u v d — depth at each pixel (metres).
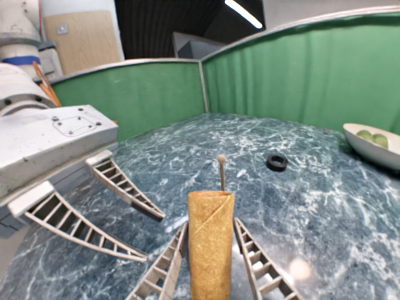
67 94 0.374
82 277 0.065
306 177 0.187
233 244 0.120
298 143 0.317
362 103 0.209
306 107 0.434
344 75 0.230
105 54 0.594
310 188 0.161
